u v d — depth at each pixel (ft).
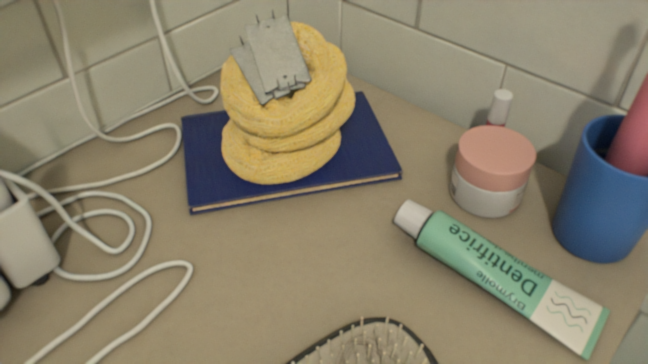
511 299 1.269
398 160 1.684
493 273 1.293
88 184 1.590
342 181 1.571
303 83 1.397
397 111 1.866
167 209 1.537
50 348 1.216
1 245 1.217
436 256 1.360
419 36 1.833
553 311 1.253
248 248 1.434
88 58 1.643
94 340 1.242
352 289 1.340
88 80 1.677
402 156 1.698
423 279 1.361
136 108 1.864
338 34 2.086
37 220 1.267
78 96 1.570
